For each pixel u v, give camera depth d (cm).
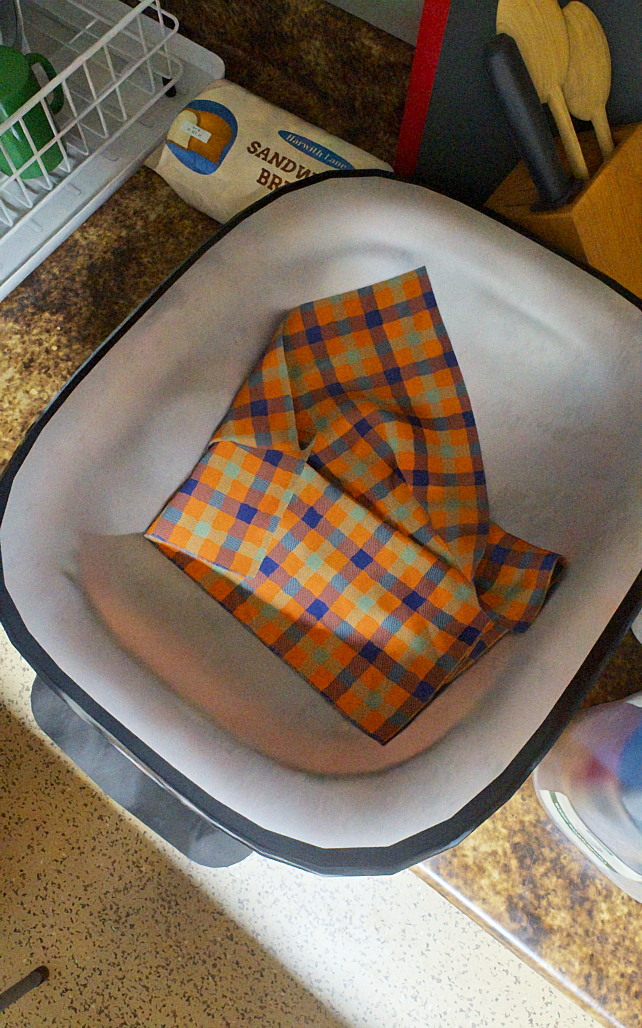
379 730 45.2
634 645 62.7
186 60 86.2
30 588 43.7
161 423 51.6
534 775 57.5
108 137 82.5
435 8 63.6
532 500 52.0
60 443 46.8
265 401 53.1
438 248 52.9
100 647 42.4
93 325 74.5
